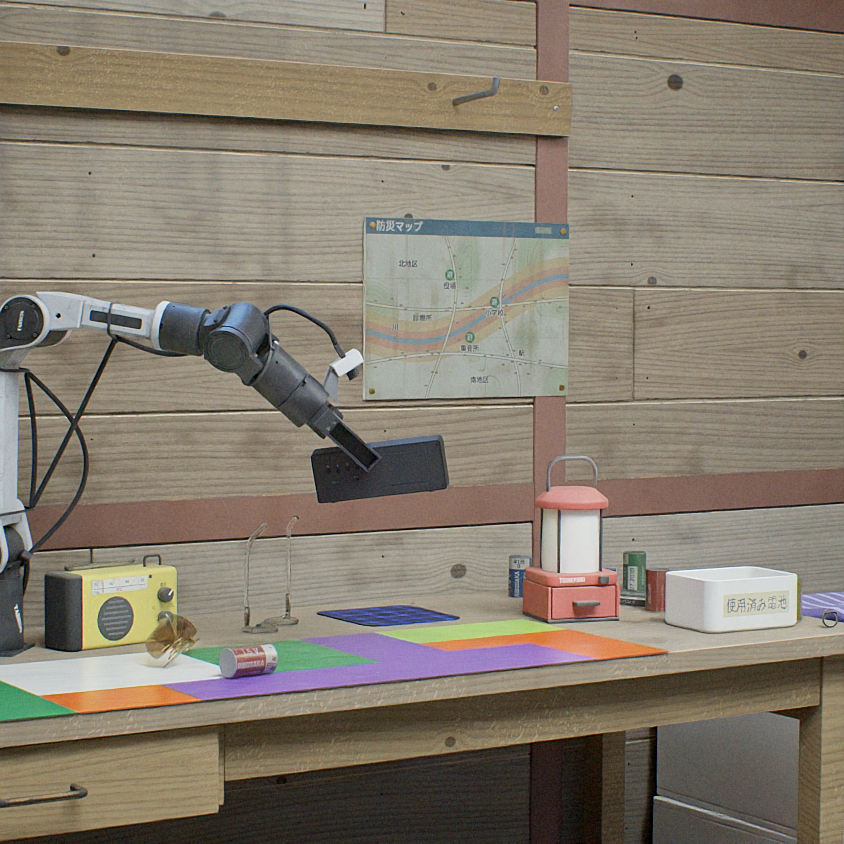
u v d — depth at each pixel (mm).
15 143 2769
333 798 3075
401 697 2429
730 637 2755
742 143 3427
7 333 2539
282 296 2990
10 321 2538
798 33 3483
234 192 2943
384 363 3078
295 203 2995
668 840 3322
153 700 2283
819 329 3538
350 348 3053
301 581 3029
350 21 3028
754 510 3480
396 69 3072
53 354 2809
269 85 2936
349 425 3059
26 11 2765
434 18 3104
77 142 2819
